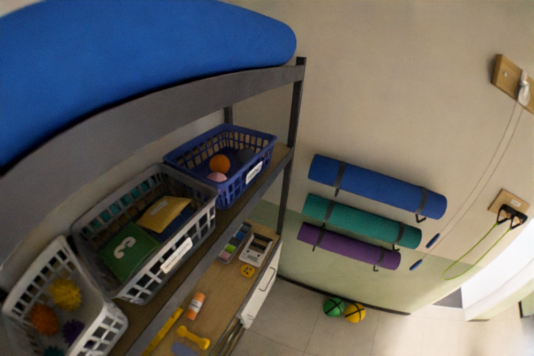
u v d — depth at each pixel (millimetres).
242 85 299
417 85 487
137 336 195
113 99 144
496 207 478
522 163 337
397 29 417
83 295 210
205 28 186
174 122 197
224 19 209
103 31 85
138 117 151
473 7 212
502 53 231
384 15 409
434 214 567
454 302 1205
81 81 91
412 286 1006
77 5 53
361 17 447
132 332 197
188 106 209
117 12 88
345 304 1438
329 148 774
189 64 203
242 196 518
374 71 535
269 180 597
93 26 75
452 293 1306
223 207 458
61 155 87
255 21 278
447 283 846
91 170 117
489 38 239
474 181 519
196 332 621
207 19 183
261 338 1182
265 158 570
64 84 77
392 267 813
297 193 987
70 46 65
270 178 600
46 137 88
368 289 1224
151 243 308
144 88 175
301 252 1276
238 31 242
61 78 71
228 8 218
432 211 566
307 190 947
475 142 456
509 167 390
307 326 1280
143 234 322
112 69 114
